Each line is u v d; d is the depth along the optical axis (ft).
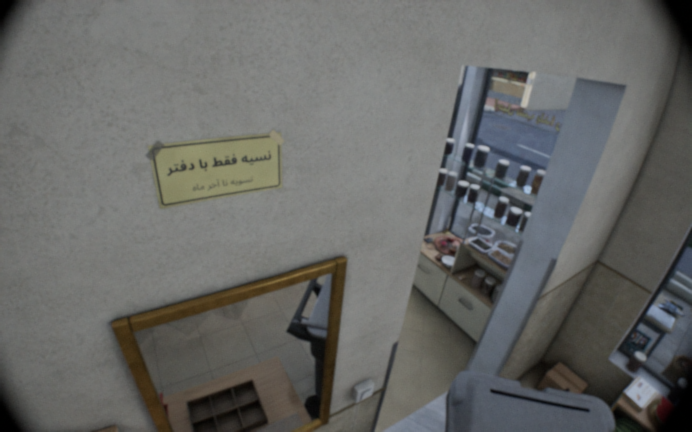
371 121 2.486
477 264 11.296
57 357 2.018
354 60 2.190
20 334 1.817
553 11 2.976
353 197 2.739
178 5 1.556
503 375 8.147
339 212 2.735
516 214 8.581
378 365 4.299
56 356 2.011
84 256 1.855
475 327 10.203
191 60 1.707
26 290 1.743
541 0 2.825
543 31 3.028
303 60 2.018
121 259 1.985
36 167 1.532
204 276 2.353
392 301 3.759
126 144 1.724
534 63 3.168
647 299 7.055
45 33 1.310
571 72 3.593
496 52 2.827
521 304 6.973
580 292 8.530
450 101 2.809
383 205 2.967
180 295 2.319
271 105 2.046
